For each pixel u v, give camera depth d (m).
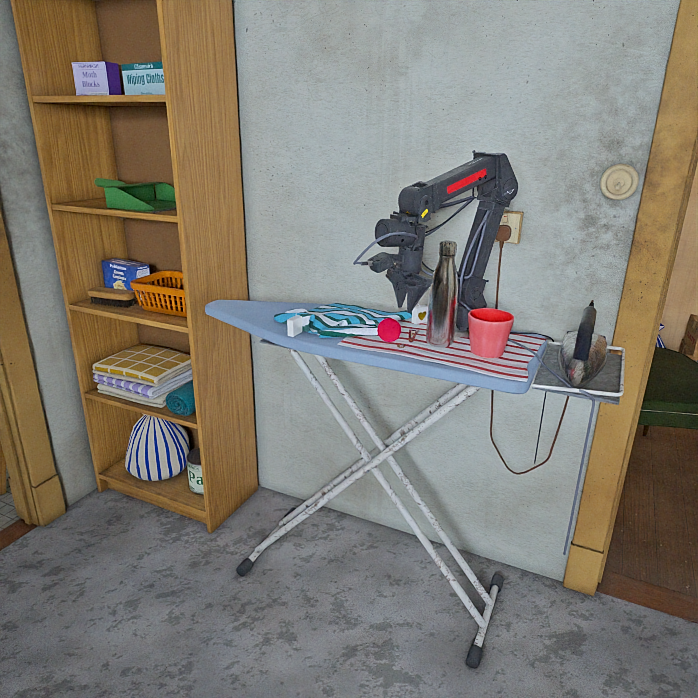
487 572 1.860
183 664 1.527
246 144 1.802
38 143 1.754
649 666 1.542
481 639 1.581
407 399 1.854
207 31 1.572
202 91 1.595
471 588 1.795
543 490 1.750
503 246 1.560
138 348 2.171
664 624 1.675
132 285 1.842
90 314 2.036
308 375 1.590
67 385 2.049
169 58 1.464
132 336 2.238
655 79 1.290
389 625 1.657
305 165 1.737
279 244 1.871
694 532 2.062
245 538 1.996
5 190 1.722
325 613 1.694
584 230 1.458
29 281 1.845
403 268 1.299
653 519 2.128
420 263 1.303
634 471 2.426
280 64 1.665
